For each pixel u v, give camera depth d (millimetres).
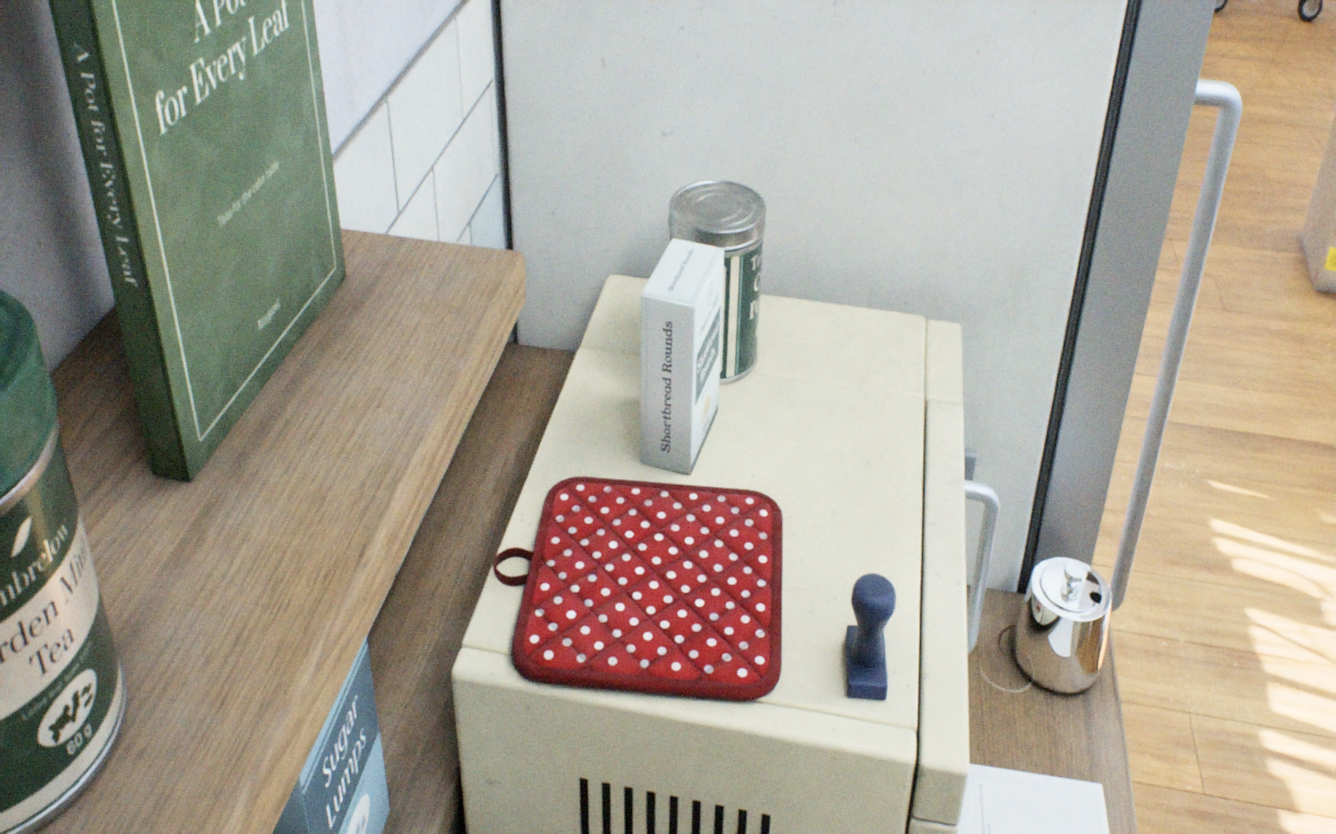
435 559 1035
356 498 499
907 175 1132
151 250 460
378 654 955
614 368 1076
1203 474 3023
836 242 1176
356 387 556
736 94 1128
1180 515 2908
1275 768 2365
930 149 1116
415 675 940
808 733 782
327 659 443
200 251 492
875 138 1122
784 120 1131
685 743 801
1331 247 3608
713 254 952
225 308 515
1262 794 2319
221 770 399
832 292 1201
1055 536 1278
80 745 386
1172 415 3201
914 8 1062
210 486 503
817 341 1113
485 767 850
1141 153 1080
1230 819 2276
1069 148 1091
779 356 1094
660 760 813
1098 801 1109
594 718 807
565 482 945
